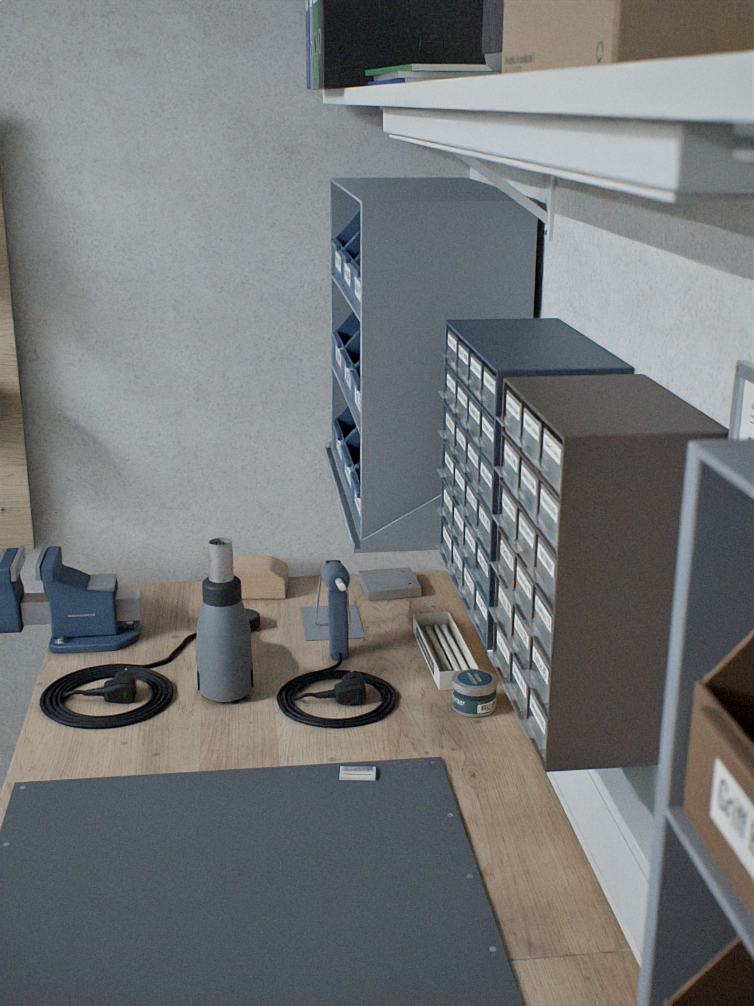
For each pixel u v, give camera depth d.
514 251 1.616
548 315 1.616
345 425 2.155
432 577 2.279
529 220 1.605
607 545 1.048
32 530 2.177
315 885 1.378
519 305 1.640
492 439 1.297
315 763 1.639
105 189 2.037
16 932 1.299
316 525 2.276
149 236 2.070
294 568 2.299
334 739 1.701
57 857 1.427
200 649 1.779
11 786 1.581
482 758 1.653
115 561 2.251
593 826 1.248
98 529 2.227
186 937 1.292
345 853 1.437
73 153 2.012
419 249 1.599
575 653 1.078
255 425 2.200
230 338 2.143
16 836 1.467
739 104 0.394
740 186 0.527
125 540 2.240
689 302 1.119
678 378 1.154
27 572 2.237
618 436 1.016
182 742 1.691
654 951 0.535
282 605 2.150
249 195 2.069
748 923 0.438
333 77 1.649
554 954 1.275
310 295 2.136
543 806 1.542
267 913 1.331
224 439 2.201
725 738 0.443
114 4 1.947
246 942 1.285
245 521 2.257
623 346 1.312
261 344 2.154
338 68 1.646
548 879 1.397
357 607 2.143
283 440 2.215
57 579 1.949
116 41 1.965
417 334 1.636
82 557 2.240
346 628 1.937
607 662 1.085
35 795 1.554
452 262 1.610
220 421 2.190
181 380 2.157
